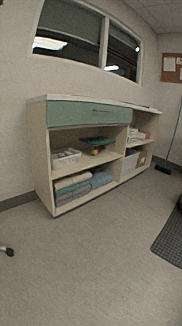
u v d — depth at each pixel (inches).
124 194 52.68
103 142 42.11
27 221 35.50
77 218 39.49
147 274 22.57
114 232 35.24
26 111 32.35
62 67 33.16
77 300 17.03
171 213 41.78
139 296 17.53
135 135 54.15
